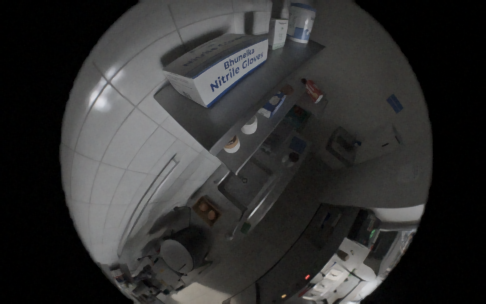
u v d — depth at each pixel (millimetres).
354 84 601
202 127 163
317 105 811
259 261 1335
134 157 252
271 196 864
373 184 731
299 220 1534
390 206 379
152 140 285
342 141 1087
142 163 290
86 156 89
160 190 453
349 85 647
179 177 542
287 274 885
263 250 1403
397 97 284
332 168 1765
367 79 463
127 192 269
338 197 1205
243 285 1153
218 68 134
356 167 1180
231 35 172
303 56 240
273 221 1559
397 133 433
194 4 87
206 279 1192
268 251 1392
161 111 258
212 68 126
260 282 1063
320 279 533
